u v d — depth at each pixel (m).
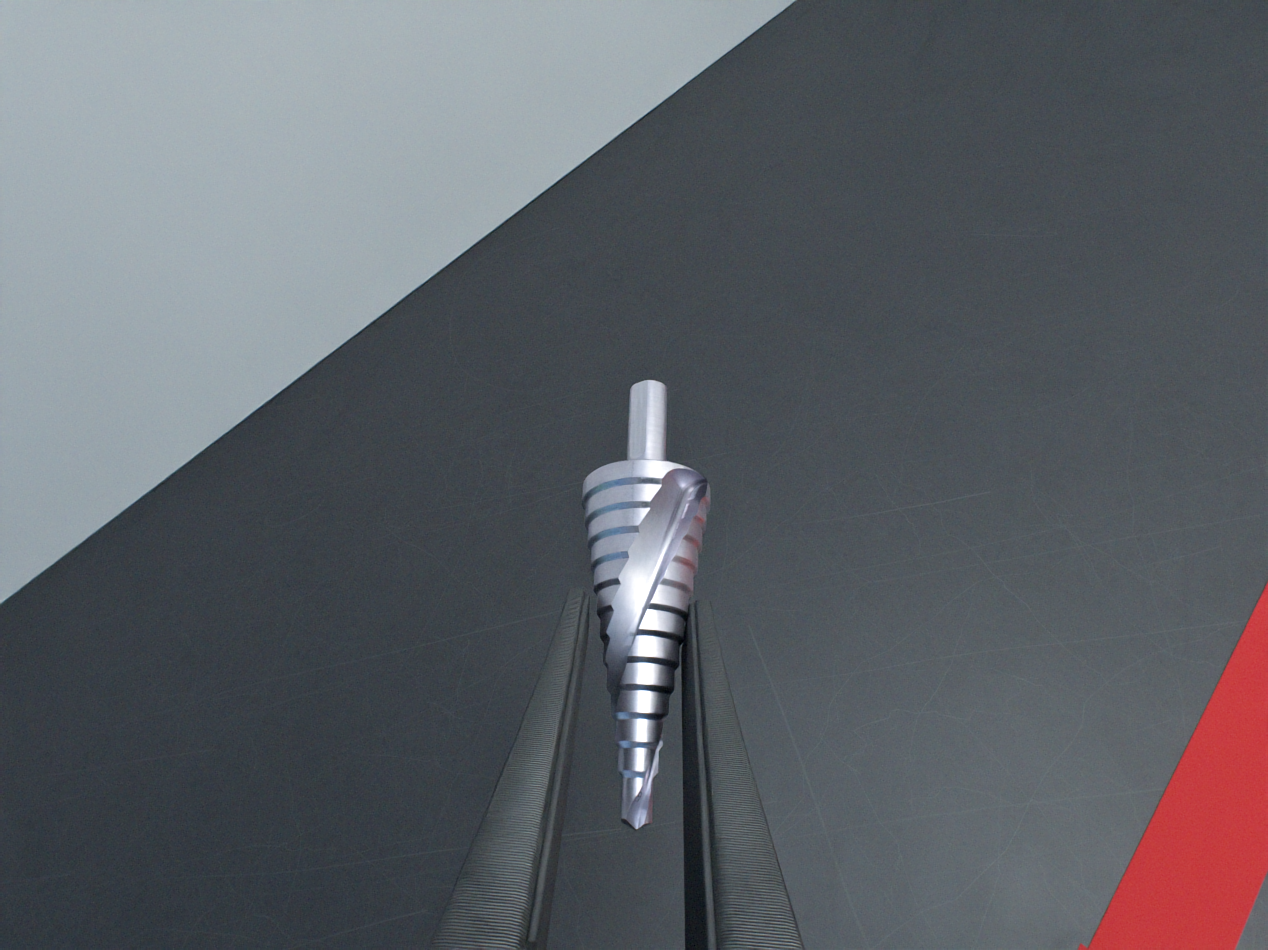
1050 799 0.268
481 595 0.360
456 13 0.434
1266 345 0.369
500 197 0.533
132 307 0.382
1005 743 0.282
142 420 0.417
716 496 0.371
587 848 0.285
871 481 0.361
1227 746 0.268
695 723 0.113
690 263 0.484
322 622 0.367
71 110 0.321
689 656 0.130
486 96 0.480
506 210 0.544
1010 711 0.288
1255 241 0.412
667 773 0.296
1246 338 0.374
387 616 0.362
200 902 0.297
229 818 0.316
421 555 0.381
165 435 0.432
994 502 0.343
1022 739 0.282
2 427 0.365
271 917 0.289
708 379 0.420
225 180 0.384
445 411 0.441
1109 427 0.357
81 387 0.383
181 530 0.420
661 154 0.568
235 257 0.409
